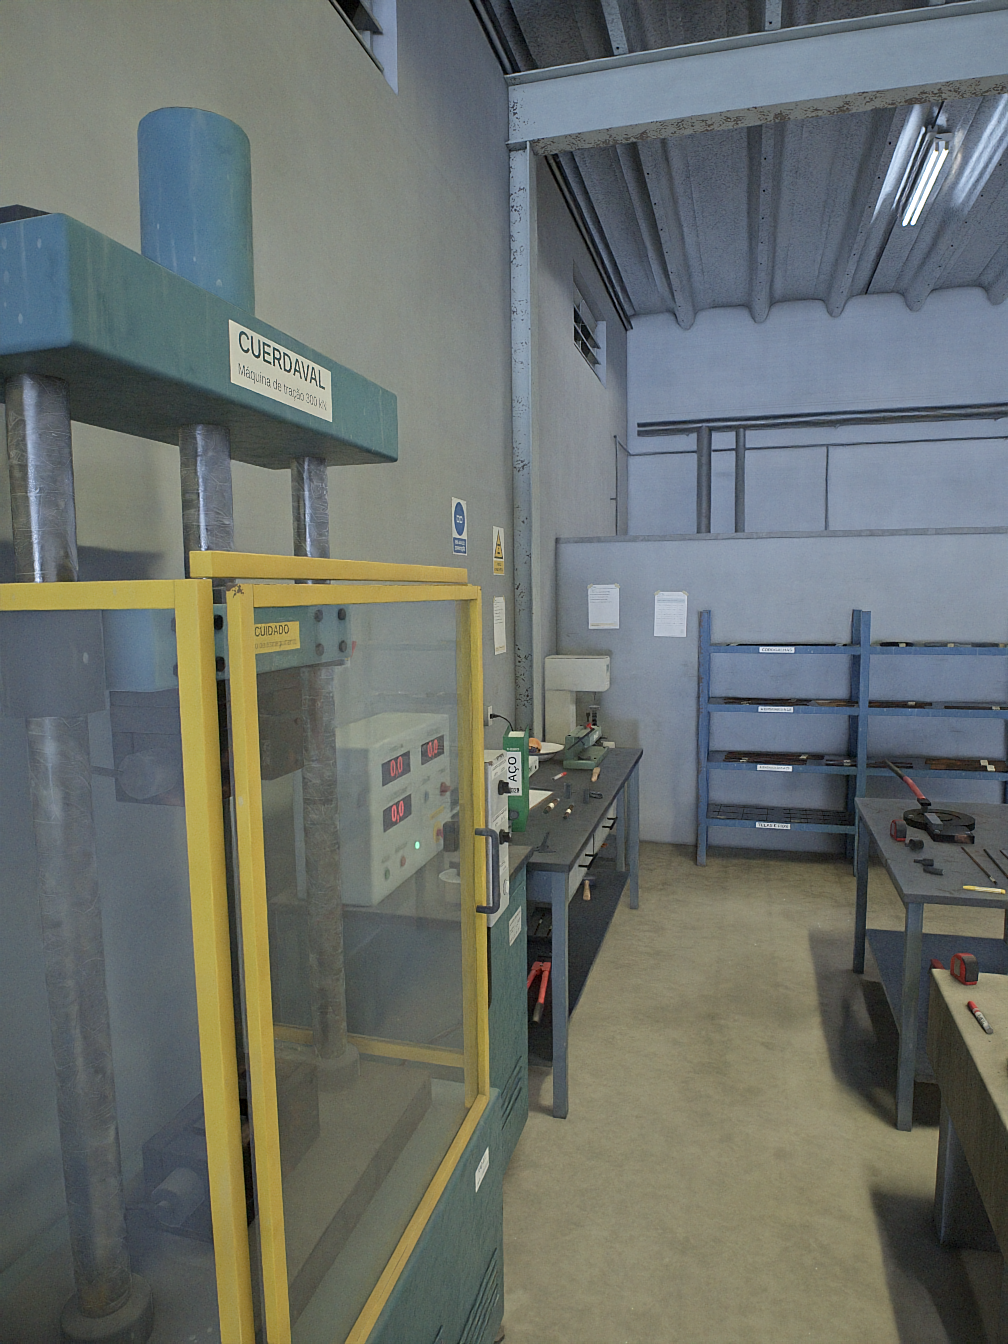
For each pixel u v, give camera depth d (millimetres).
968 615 5162
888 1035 3244
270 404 1260
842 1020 3368
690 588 5596
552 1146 2624
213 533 1330
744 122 4259
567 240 6040
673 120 4241
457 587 1550
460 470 3849
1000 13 3860
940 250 6893
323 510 1666
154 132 1229
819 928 4298
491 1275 1817
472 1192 1689
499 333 4416
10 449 1002
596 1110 2808
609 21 3998
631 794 4546
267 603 933
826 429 8628
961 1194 2149
